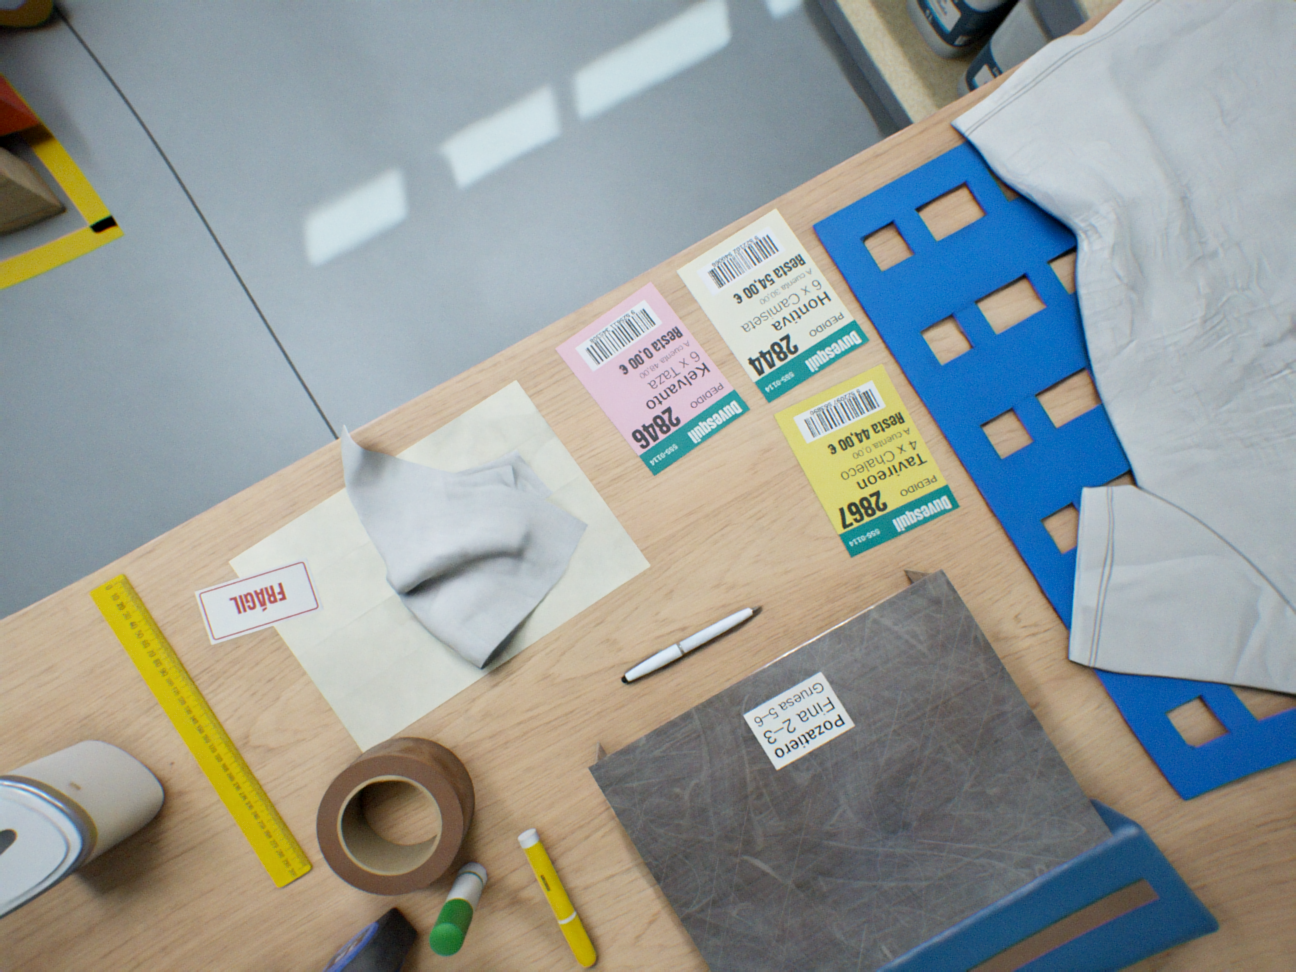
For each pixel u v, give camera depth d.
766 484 0.627
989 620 0.624
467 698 0.619
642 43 1.563
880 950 0.552
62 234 1.540
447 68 1.558
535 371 0.629
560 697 0.619
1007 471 0.622
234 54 1.556
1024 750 0.558
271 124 1.551
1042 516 0.620
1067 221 0.611
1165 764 0.613
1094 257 0.603
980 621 0.624
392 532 0.608
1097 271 0.603
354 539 0.623
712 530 0.625
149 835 0.613
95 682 0.617
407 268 1.542
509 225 1.546
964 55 1.443
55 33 1.554
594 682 0.620
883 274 0.628
